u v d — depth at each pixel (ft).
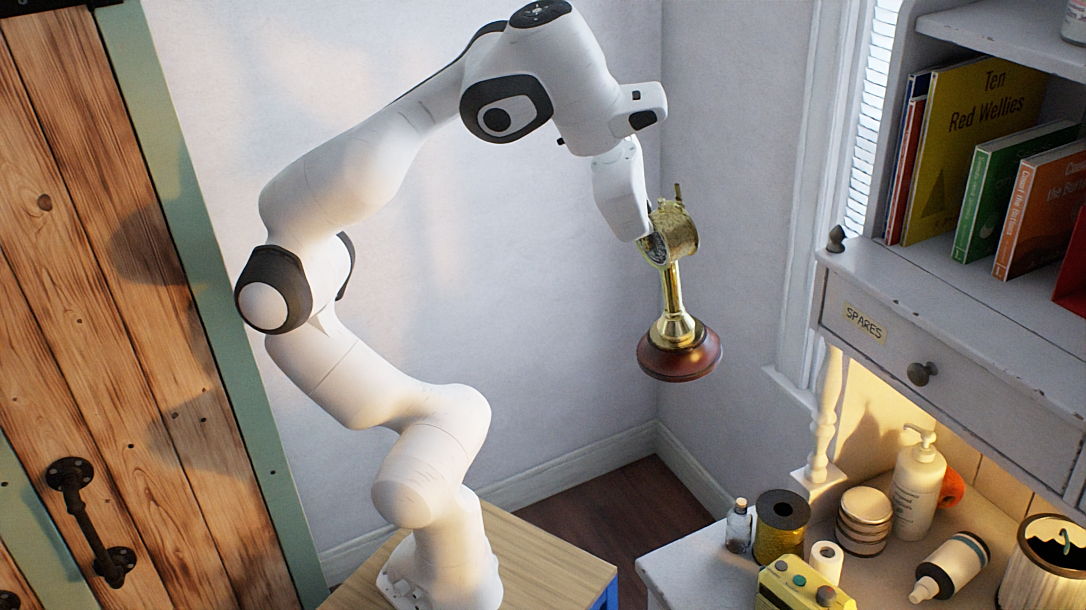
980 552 4.188
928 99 3.381
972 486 4.744
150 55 3.543
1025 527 3.909
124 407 4.250
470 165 6.696
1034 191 3.255
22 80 3.404
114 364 4.120
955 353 3.259
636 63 6.908
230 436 4.600
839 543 4.472
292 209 3.633
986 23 3.167
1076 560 3.751
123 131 3.639
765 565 4.389
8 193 3.560
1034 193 3.261
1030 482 3.118
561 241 7.445
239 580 5.111
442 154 6.545
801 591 3.897
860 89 5.197
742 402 7.465
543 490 8.837
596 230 7.555
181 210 3.904
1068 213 3.430
